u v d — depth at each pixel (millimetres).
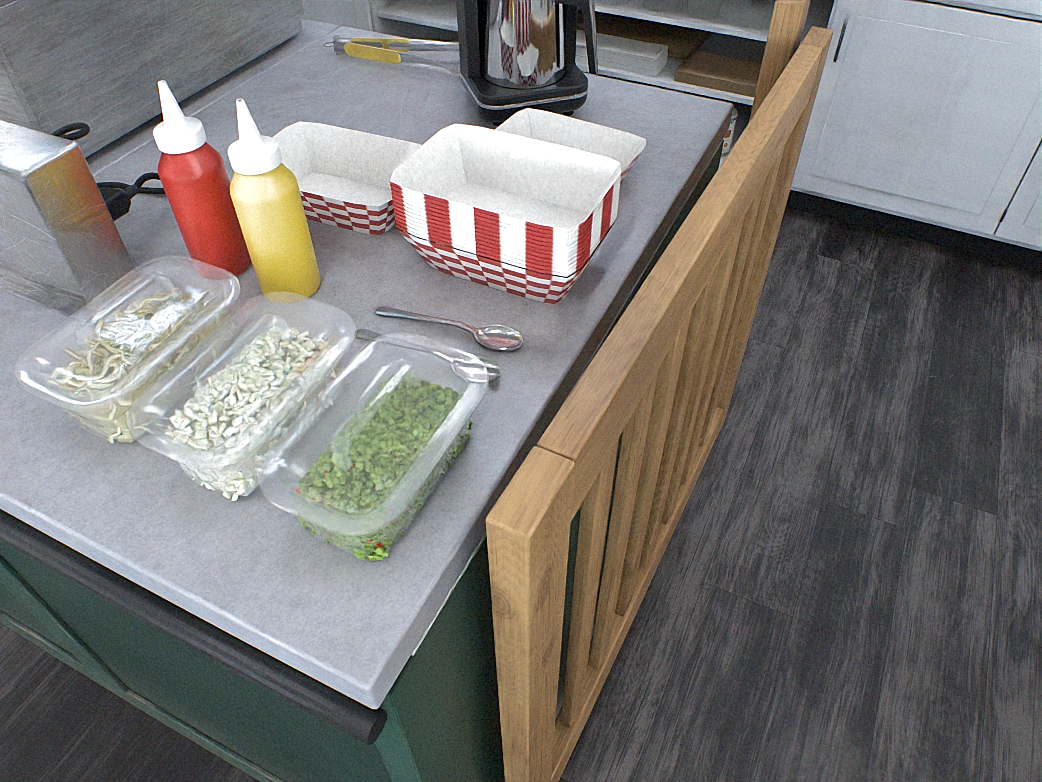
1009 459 1723
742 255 1008
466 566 563
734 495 1656
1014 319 2066
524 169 739
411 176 705
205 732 1107
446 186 747
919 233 2307
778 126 853
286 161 849
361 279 739
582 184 721
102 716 1319
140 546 529
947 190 2106
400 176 692
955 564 1533
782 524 1603
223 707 881
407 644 498
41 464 580
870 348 1983
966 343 1997
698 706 1337
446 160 746
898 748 1283
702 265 704
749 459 1726
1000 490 1662
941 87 1939
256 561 522
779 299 2122
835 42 1984
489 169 753
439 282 736
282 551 527
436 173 734
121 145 928
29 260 690
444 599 544
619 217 814
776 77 1064
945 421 1805
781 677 1373
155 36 916
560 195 733
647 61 2309
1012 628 1434
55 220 636
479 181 761
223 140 934
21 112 818
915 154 2080
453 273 738
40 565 804
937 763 1265
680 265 656
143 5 887
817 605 1472
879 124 2070
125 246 779
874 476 1691
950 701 1338
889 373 1918
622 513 837
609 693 1354
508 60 906
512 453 589
